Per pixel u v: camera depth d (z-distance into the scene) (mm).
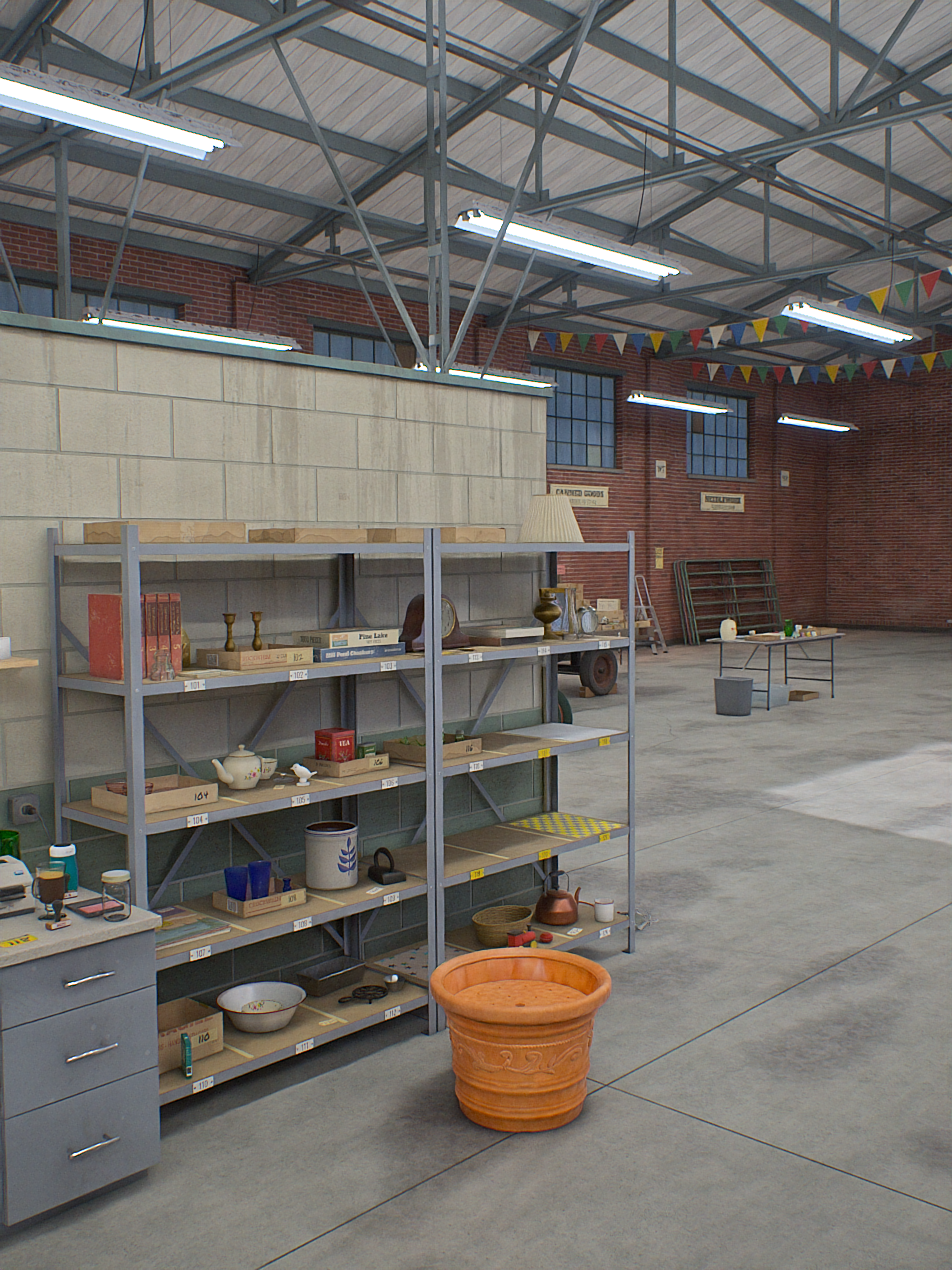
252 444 4316
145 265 14206
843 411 25998
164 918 3881
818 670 17375
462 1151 3516
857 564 25944
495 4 11250
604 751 10509
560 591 5328
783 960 5127
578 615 5177
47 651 3786
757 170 15190
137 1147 3286
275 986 4222
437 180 13927
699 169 10756
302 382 4468
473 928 5109
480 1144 3557
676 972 4992
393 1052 4217
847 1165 3418
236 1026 4028
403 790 4908
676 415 22127
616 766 9773
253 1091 3920
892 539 25389
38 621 3759
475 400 5136
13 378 3677
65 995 3119
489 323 18369
